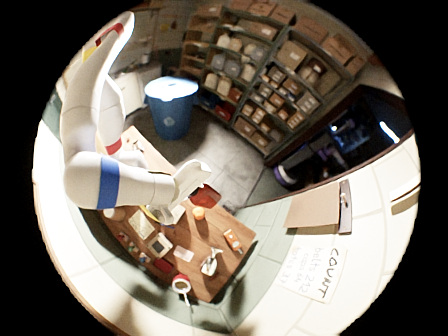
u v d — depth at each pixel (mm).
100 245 219
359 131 2385
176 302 270
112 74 695
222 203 1557
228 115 1937
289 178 1881
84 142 66
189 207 604
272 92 1348
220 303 391
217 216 639
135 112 1579
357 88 347
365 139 1646
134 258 375
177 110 1131
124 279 190
